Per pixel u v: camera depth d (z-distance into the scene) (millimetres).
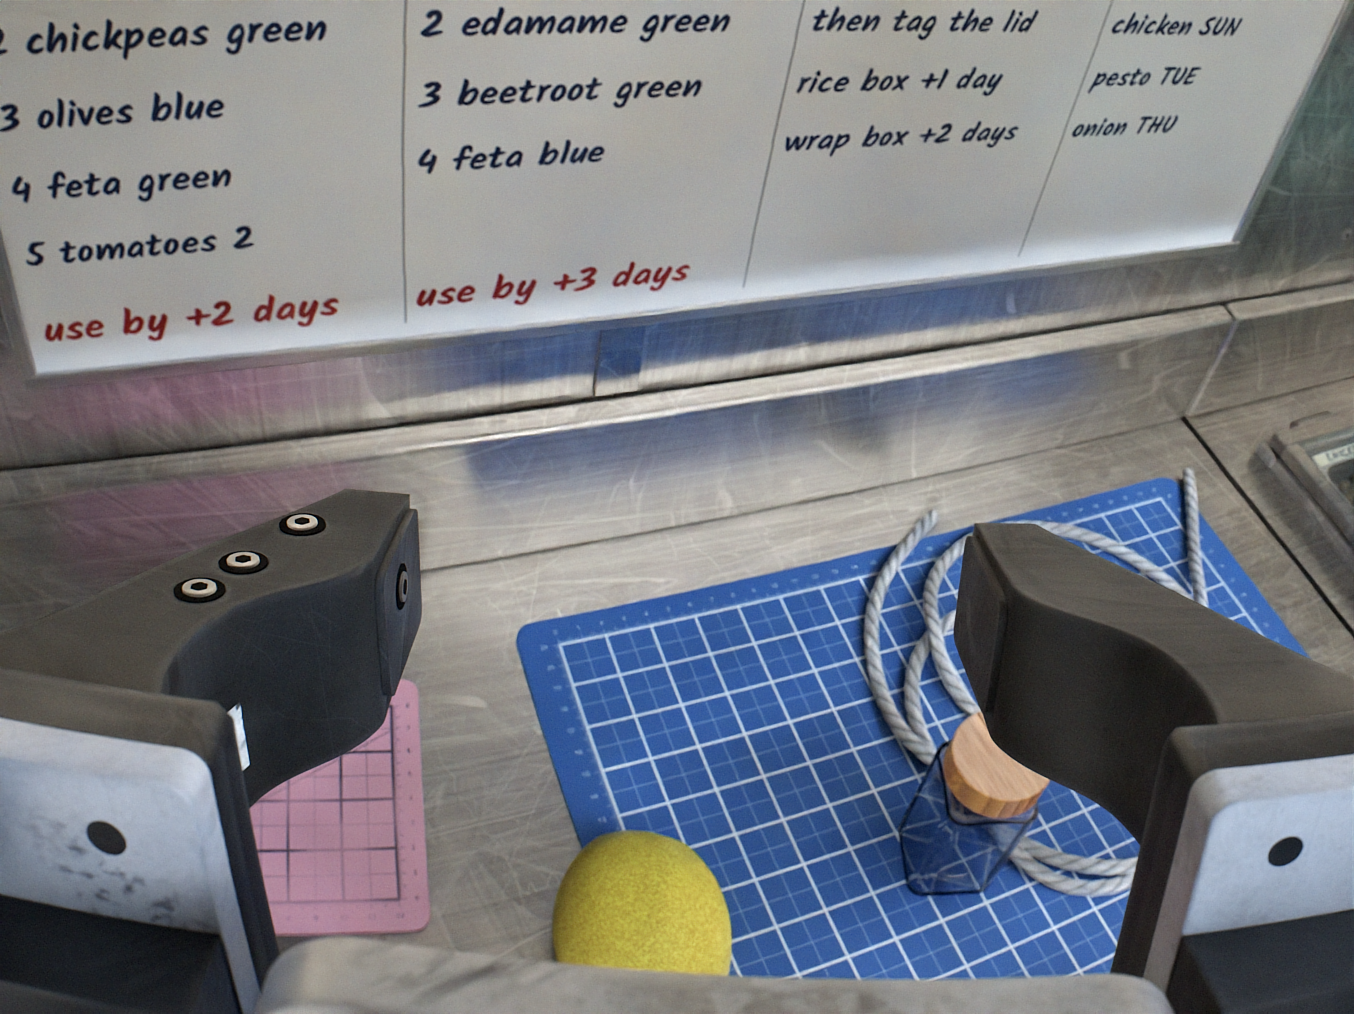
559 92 472
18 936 55
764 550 678
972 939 519
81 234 390
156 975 57
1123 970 91
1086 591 135
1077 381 783
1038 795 485
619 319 560
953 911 529
